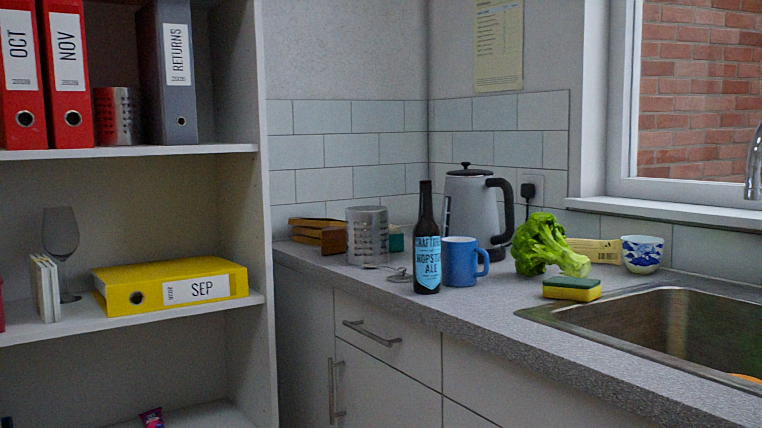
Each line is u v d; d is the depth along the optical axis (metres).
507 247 1.828
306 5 1.998
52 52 1.358
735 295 1.282
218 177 1.868
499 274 1.503
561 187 1.775
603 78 1.728
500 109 1.952
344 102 2.091
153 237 1.807
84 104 1.397
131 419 1.826
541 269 1.492
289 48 1.983
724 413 0.778
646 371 0.909
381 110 2.164
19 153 1.334
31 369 1.686
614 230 1.640
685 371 0.904
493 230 1.640
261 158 1.583
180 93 1.533
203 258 1.800
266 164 1.591
